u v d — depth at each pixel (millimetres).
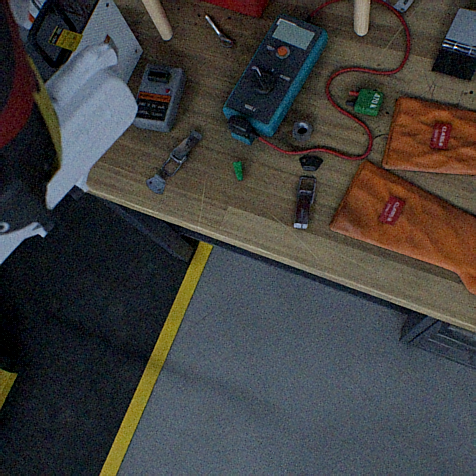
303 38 941
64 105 382
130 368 1784
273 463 1634
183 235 1864
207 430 1693
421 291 843
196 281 1813
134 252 1882
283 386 1682
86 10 895
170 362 1767
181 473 1677
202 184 957
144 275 1854
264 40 956
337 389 1650
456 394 1587
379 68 947
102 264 1894
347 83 952
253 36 1011
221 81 1000
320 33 938
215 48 1020
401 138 897
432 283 842
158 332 1796
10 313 1913
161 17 983
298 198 903
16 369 1857
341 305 1709
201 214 943
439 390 1598
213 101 993
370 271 864
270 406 1675
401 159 890
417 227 858
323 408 1645
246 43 1010
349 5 988
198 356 1755
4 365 1732
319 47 943
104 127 422
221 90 996
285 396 1674
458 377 1597
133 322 1820
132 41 1006
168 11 1059
